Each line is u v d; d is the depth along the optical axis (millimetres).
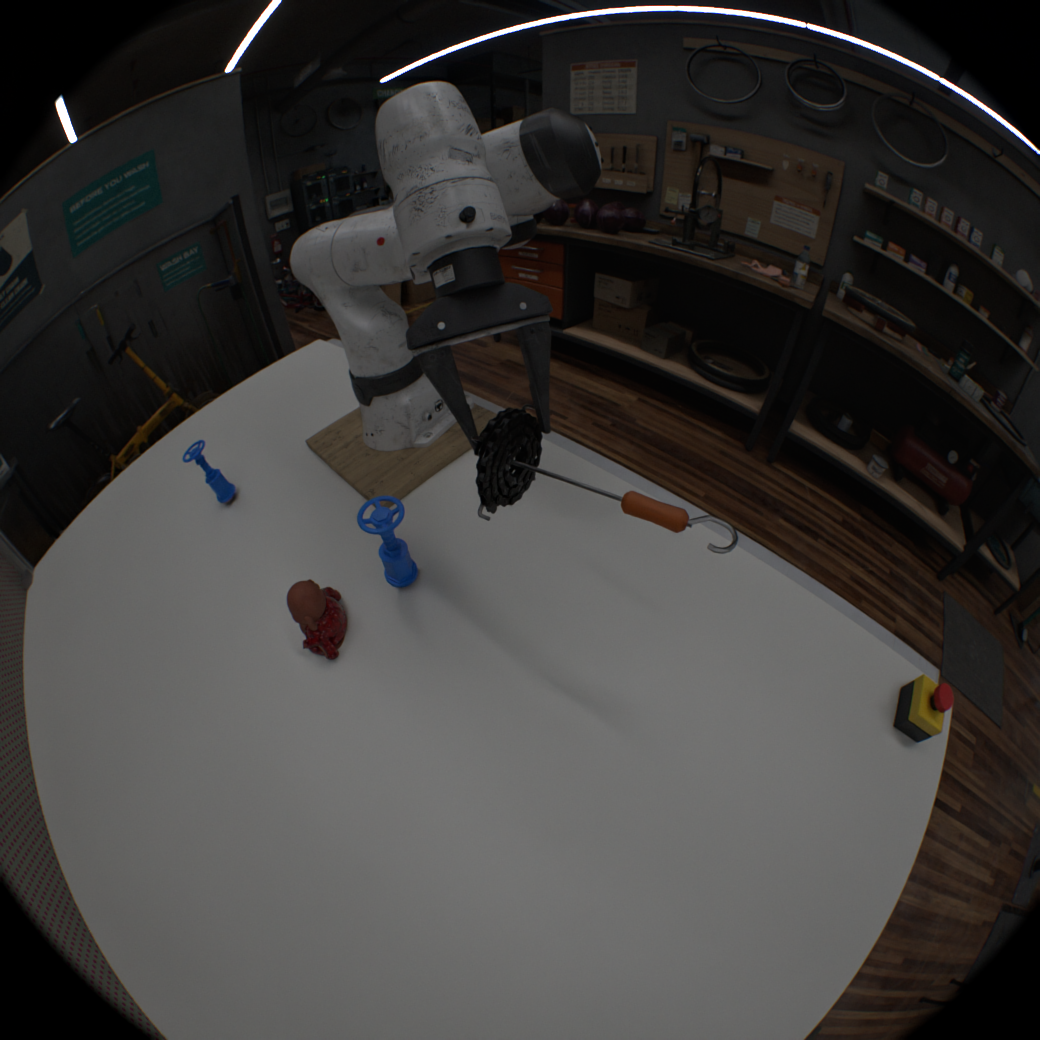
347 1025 123
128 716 323
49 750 218
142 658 388
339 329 491
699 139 1209
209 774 306
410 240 227
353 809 313
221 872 226
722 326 1993
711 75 872
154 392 1529
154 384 1505
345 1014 135
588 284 2072
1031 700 630
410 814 316
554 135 211
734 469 1699
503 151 231
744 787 319
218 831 261
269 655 420
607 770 348
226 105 729
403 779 340
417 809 320
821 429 1520
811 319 1568
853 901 186
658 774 341
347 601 477
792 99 729
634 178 1593
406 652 434
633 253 1527
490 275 250
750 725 364
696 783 330
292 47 1377
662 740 365
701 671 413
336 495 602
